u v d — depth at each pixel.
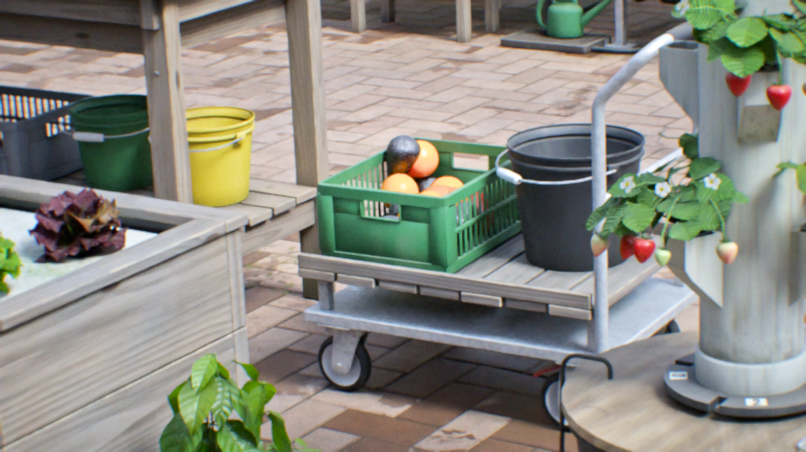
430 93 6.899
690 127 6.327
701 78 3.093
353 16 7.865
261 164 6.150
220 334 3.324
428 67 7.278
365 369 4.321
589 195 4.115
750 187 3.077
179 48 4.356
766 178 3.072
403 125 6.508
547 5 7.627
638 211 3.035
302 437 4.154
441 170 4.575
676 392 3.196
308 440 4.130
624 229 3.110
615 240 4.179
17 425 2.954
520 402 4.269
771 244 3.103
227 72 7.343
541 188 4.135
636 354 3.435
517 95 6.823
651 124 6.384
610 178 4.114
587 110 6.587
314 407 4.295
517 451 4.032
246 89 7.073
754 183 3.075
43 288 3.004
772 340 3.148
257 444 3.048
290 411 4.279
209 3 4.447
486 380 4.396
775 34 2.849
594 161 3.871
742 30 2.857
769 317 3.136
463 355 4.548
